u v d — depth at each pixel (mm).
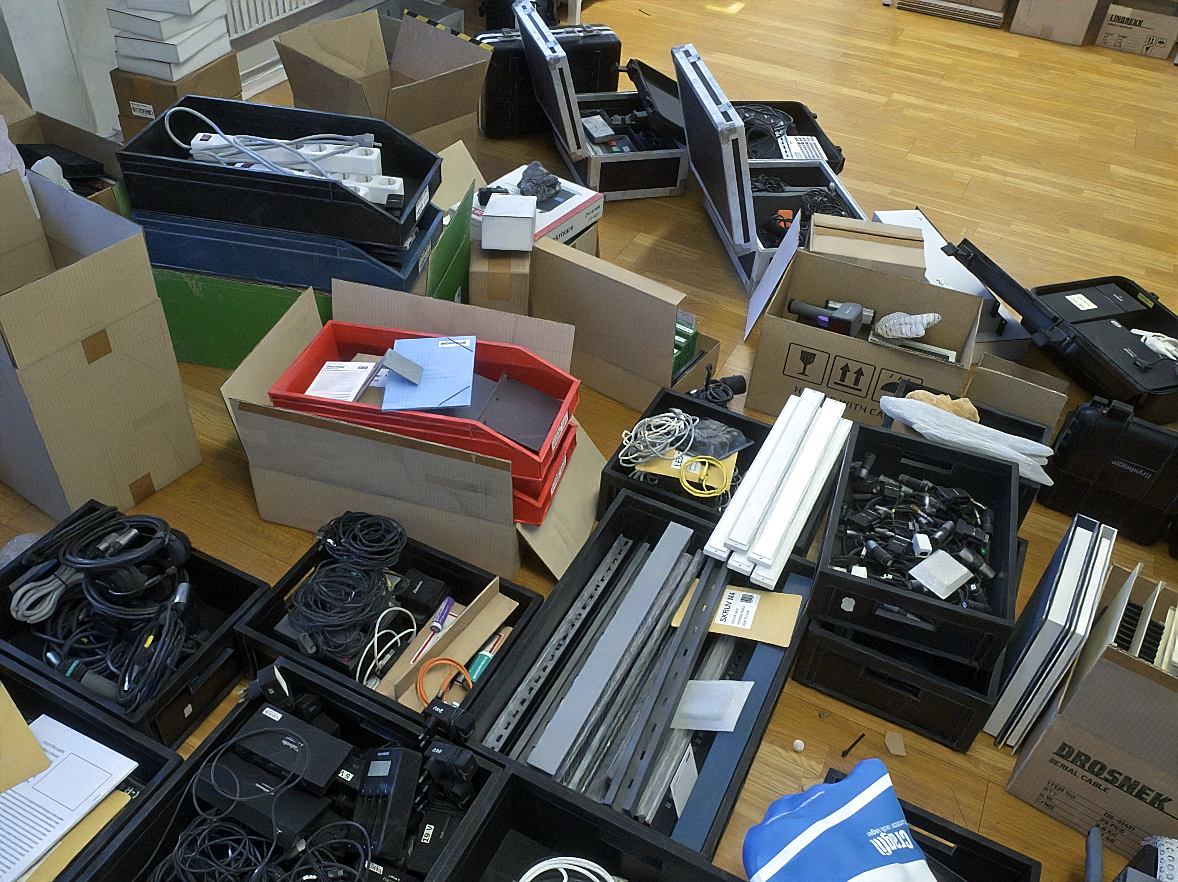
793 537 1765
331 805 1476
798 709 1682
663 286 2042
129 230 1721
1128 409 1742
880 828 1248
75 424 1745
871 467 1893
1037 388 1981
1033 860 1353
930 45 4183
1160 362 2321
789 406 2044
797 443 1937
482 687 1518
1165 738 1351
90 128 2735
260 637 1556
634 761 1494
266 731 1411
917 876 1207
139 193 2020
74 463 1779
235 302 2148
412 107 2696
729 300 2621
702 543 1839
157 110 2651
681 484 1843
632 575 1819
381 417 1714
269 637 1656
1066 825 1551
